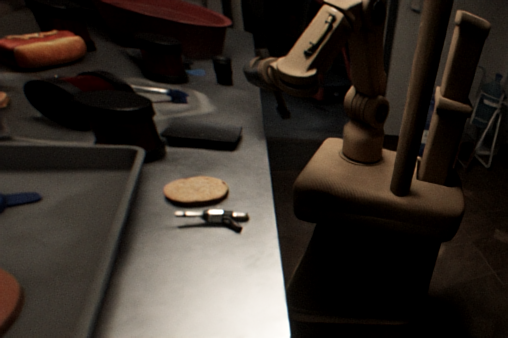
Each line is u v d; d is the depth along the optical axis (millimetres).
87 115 381
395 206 729
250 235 400
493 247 1962
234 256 367
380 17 585
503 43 2686
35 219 319
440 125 743
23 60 503
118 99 403
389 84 2349
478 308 1498
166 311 294
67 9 585
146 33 611
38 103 430
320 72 523
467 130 3099
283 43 4141
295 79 479
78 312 267
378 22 586
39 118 439
